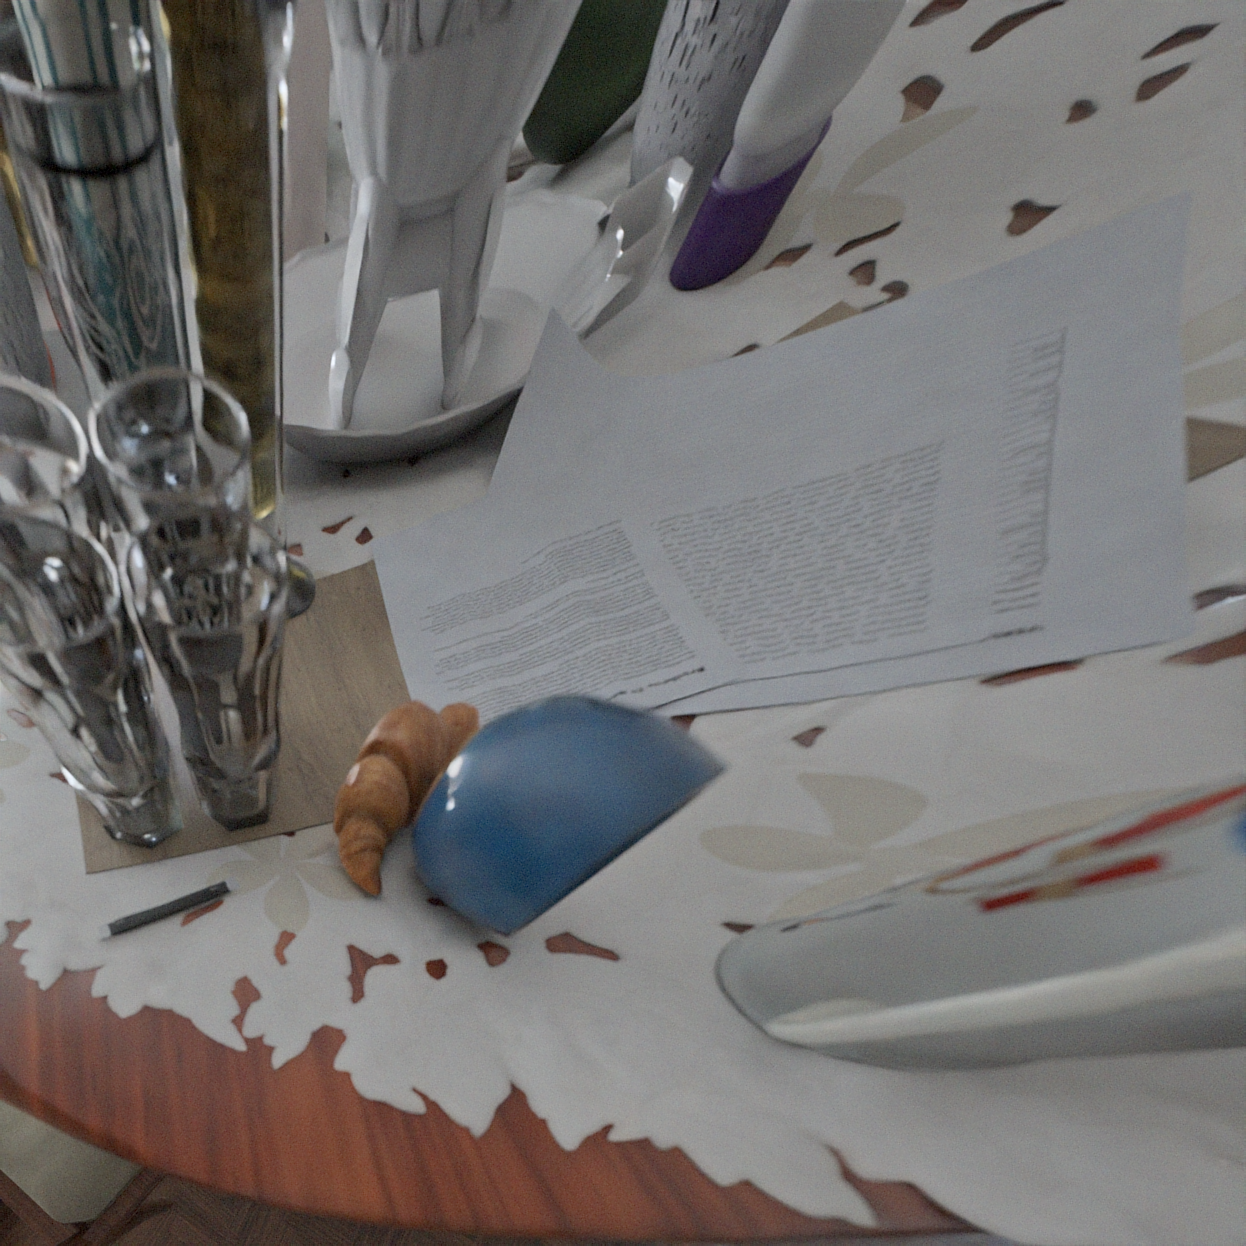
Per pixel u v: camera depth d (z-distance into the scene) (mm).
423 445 339
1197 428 259
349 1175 153
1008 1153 153
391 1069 168
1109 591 235
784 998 164
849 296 335
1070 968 131
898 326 316
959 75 380
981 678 226
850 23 325
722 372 329
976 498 263
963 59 384
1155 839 127
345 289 332
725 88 358
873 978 149
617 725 123
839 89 334
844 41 327
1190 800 129
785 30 333
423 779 181
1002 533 253
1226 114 327
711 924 189
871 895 161
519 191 429
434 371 367
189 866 219
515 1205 147
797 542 271
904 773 212
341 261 392
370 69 295
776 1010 166
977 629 235
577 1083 163
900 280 333
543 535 299
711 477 298
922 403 292
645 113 374
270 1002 183
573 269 365
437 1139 157
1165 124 333
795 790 214
